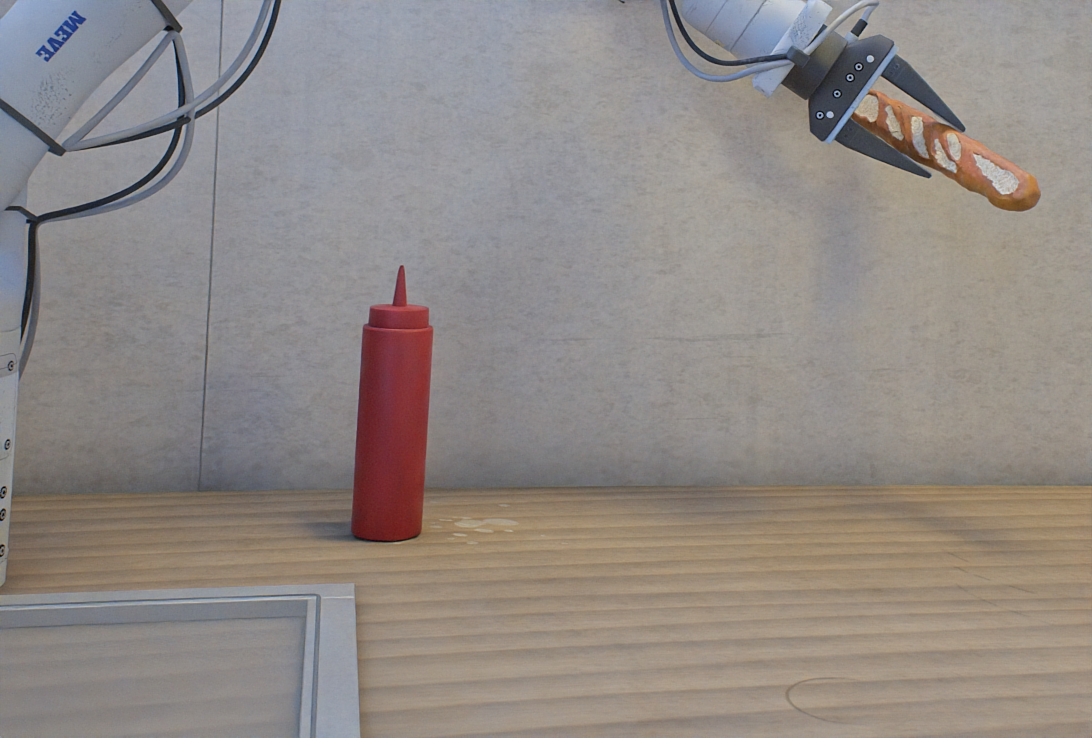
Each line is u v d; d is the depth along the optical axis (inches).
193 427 49.88
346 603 36.79
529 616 37.66
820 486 53.45
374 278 51.06
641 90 52.95
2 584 39.00
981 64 55.57
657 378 53.07
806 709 32.29
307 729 29.12
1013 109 55.82
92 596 36.81
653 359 53.04
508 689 32.71
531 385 52.16
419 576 40.70
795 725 31.38
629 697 32.52
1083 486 55.60
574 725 30.88
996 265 55.69
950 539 46.98
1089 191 56.44
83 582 39.36
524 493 50.54
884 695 33.34
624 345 52.83
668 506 49.53
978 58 55.54
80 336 49.16
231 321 50.11
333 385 50.79
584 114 52.53
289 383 50.50
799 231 54.14
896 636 37.38
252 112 50.24
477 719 31.00
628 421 52.86
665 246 53.13
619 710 31.77
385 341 43.95
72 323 49.11
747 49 48.61
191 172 49.85
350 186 50.89
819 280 54.29
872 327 54.70
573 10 52.45
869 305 54.68
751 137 53.77
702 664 34.74
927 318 55.14
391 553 42.81
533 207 52.17
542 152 52.23
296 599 37.03
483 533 45.28
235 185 50.13
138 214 49.52
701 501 50.42
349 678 31.83
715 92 53.50
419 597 38.88
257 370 50.29
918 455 55.06
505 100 51.97
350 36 50.89
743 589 40.67
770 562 43.41
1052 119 56.14
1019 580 42.85
